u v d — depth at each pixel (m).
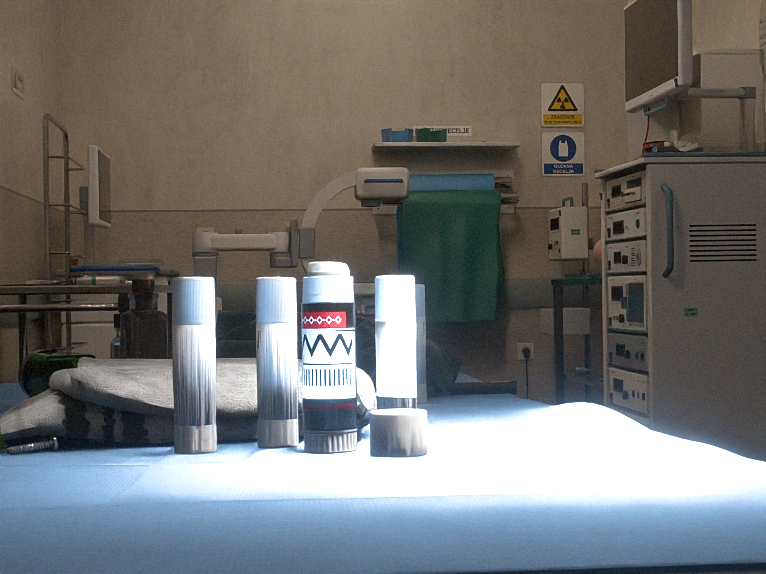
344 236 6.346
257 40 6.305
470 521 0.322
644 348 4.121
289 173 6.320
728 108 4.771
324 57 6.338
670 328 4.041
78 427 0.631
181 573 0.244
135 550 0.282
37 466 0.542
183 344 0.602
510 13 6.433
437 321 6.116
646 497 0.389
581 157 6.465
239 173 6.295
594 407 0.715
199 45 6.276
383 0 6.368
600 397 6.477
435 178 6.274
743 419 4.064
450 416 0.793
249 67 6.300
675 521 0.313
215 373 0.611
